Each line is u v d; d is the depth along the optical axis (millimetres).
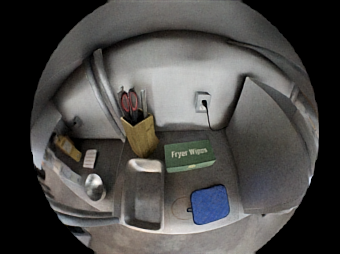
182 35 235
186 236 364
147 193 376
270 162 184
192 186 397
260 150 248
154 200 354
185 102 508
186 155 425
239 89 416
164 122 626
